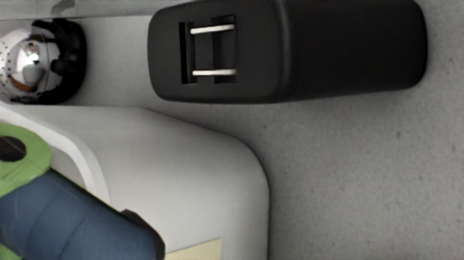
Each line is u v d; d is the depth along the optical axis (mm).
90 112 287
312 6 162
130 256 88
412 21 187
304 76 158
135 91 335
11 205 91
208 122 284
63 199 92
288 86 156
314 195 233
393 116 204
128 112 299
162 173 215
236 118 268
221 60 176
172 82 193
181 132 259
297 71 156
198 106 290
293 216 242
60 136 209
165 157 222
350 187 219
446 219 190
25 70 359
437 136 191
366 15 174
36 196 91
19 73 359
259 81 161
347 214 221
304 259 238
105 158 207
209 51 178
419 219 197
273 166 250
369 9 176
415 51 187
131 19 336
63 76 376
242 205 236
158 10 200
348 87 172
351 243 220
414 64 187
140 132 249
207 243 225
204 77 180
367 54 173
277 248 250
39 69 361
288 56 154
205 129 273
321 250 231
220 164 235
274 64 157
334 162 225
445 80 189
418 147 197
